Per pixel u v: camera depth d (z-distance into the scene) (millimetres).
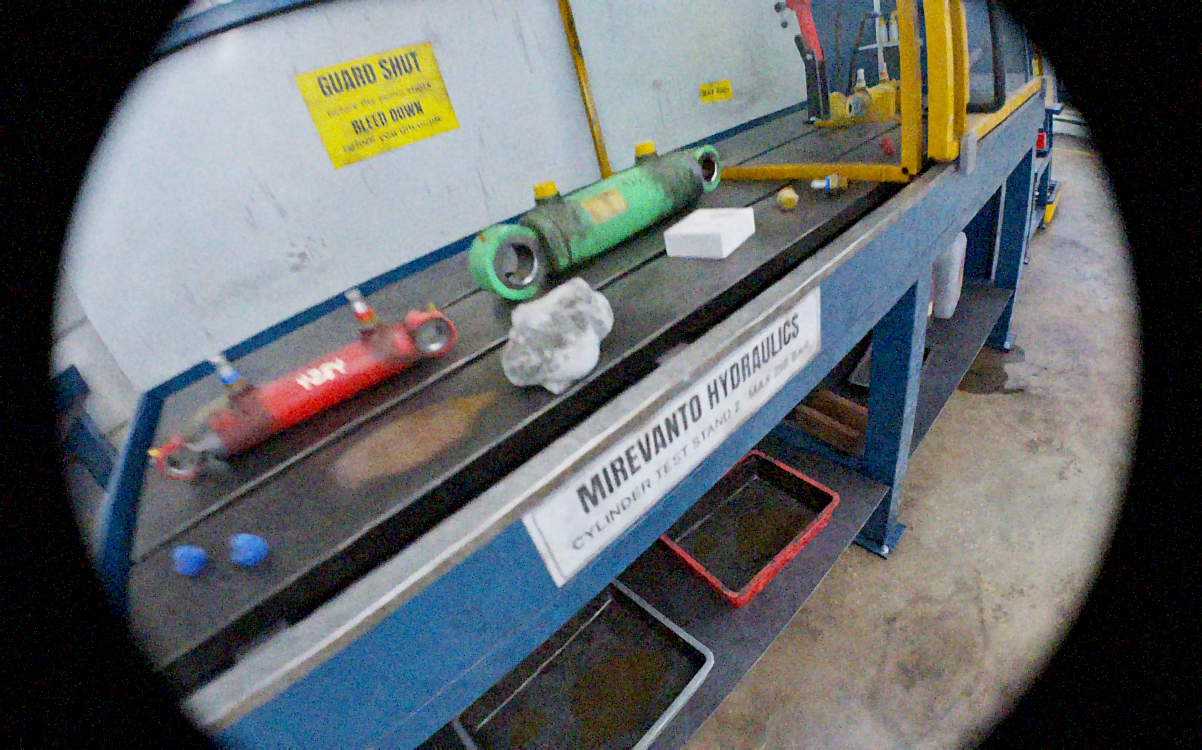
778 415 495
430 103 867
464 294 693
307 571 296
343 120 784
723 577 859
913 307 718
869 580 990
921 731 712
